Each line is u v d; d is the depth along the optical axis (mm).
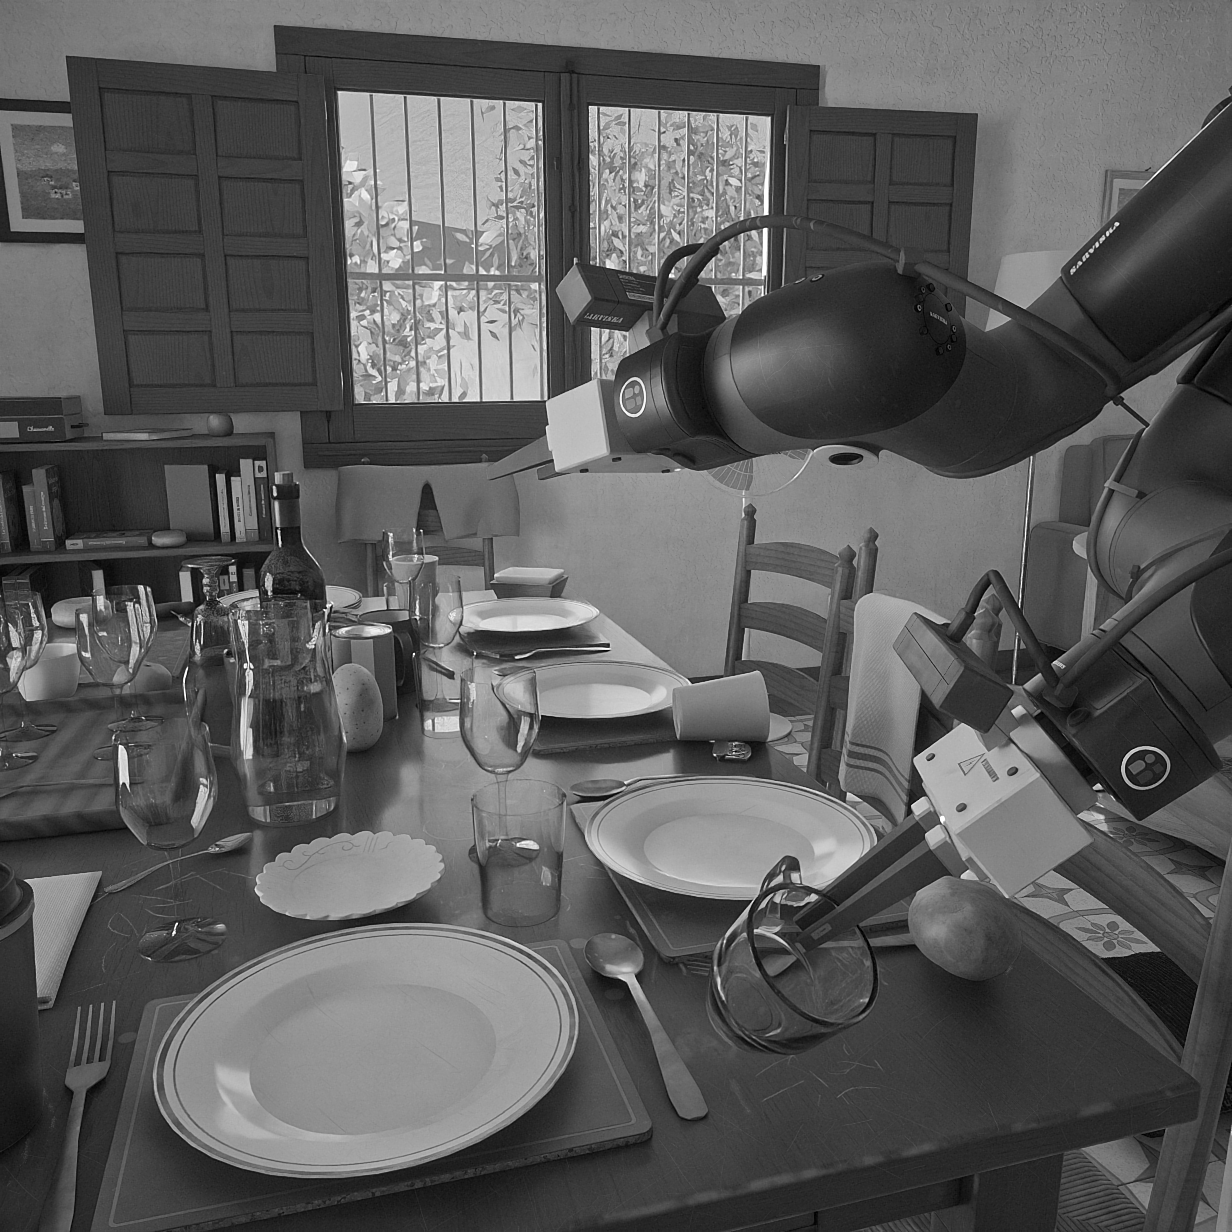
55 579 3238
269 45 3104
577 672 1433
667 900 846
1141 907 954
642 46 3387
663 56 3388
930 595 4111
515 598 1875
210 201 3066
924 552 4063
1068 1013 703
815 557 1926
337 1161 541
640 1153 580
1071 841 545
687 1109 611
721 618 3892
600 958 769
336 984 717
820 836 935
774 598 3932
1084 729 532
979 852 550
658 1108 616
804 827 958
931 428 591
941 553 4084
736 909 830
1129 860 967
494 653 1607
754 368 581
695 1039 679
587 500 3659
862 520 3962
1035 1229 706
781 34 3497
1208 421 646
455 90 3245
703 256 601
